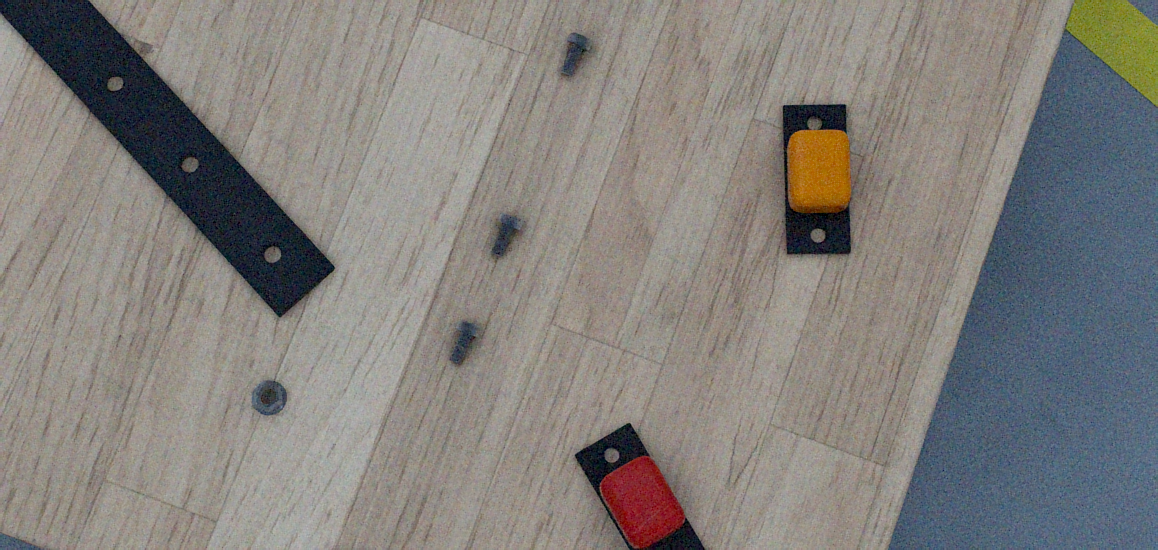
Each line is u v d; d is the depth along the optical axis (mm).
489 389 820
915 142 838
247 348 825
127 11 856
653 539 787
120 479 815
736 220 832
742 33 849
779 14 850
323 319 827
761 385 818
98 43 849
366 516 810
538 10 852
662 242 831
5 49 853
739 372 819
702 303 825
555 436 815
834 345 821
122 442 818
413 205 836
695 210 833
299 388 821
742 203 834
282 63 850
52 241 836
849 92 843
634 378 820
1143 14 1746
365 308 828
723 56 847
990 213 831
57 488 815
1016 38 846
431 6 854
